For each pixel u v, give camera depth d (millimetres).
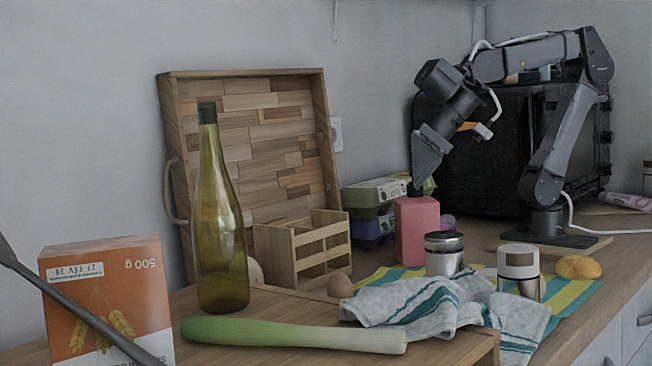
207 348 775
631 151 1818
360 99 1534
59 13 945
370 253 1372
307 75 1367
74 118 970
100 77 1001
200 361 738
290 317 864
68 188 966
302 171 1338
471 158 1543
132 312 528
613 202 1676
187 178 1068
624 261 1189
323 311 878
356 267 1272
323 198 1387
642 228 1427
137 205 1062
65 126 959
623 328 1122
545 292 1046
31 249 926
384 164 1624
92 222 1000
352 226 1402
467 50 1950
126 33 1034
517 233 1365
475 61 1206
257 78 1252
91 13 985
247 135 1224
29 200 921
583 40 1256
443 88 1183
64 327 514
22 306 918
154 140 1083
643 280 1160
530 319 861
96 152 1000
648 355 1280
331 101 1449
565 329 890
